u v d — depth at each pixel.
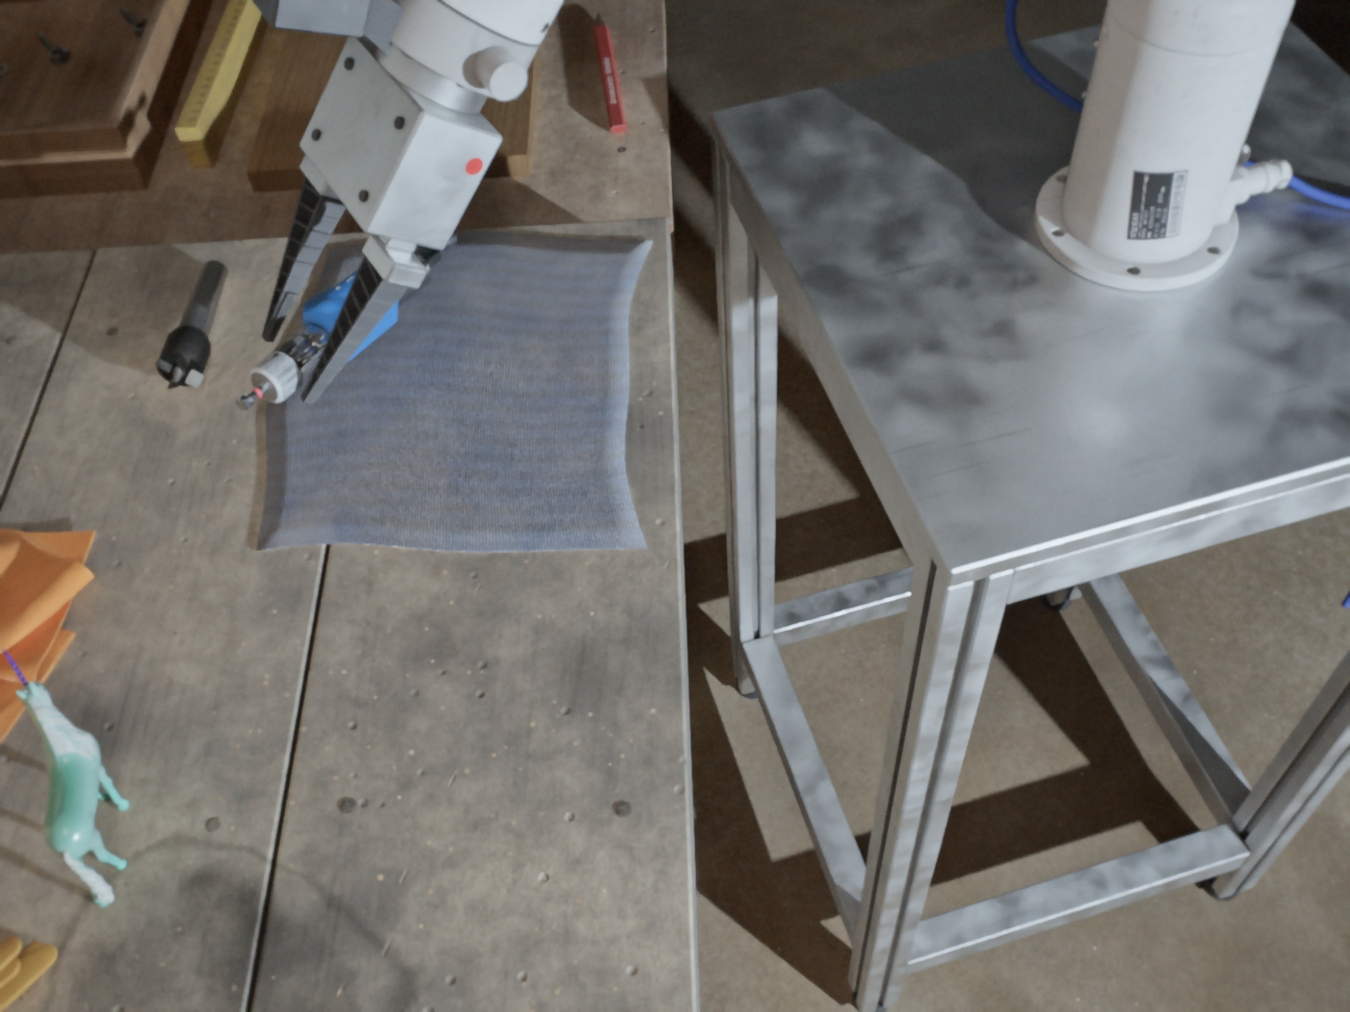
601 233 0.799
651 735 0.586
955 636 0.734
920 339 0.782
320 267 0.793
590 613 0.628
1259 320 0.777
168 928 0.542
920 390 0.757
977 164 0.881
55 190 0.927
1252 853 1.266
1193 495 0.700
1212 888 1.370
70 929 0.544
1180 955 1.347
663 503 0.667
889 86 0.940
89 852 0.565
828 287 0.814
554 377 0.725
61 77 1.008
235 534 0.669
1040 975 1.342
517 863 0.552
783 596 1.646
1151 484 0.706
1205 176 0.750
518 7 0.569
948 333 0.784
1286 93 0.911
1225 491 0.701
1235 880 1.321
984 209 0.852
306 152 0.638
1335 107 0.898
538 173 0.918
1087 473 0.713
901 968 1.217
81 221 0.912
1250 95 0.715
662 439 0.694
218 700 0.609
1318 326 0.772
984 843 1.432
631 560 0.646
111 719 0.606
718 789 1.488
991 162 0.881
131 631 0.635
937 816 0.942
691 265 2.035
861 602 1.469
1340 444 0.716
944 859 1.423
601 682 0.604
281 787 0.580
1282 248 0.815
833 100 0.933
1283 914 1.367
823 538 1.698
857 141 0.903
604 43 1.001
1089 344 0.773
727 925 1.391
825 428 1.814
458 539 0.658
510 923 0.536
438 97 0.592
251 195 0.920
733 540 1.311
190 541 0.668
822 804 1.322
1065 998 1.326
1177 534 0.722
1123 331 0.778
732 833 1.454
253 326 0.764
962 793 1.469
